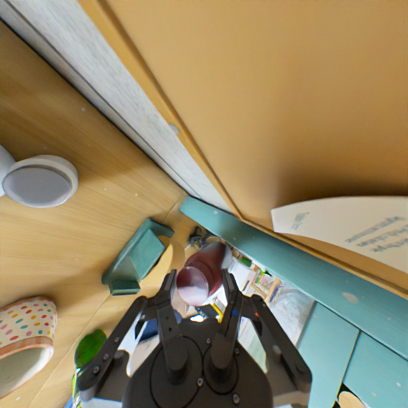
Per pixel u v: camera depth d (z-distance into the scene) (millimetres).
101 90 146
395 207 52
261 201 126
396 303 134
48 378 289
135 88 107
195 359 80
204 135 89
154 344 391
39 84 161
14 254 193
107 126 217
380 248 84
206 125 79
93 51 98
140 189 289
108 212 261
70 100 181
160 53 57
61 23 92
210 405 63
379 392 120
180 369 70
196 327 98
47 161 135
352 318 142
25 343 170
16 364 193
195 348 85
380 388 121
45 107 169
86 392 67
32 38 135
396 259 84
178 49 51
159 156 240
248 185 114
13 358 197
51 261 225
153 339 379
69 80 175
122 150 242
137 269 264
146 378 72
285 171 74
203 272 149
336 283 160
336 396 130
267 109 51
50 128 178
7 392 171
